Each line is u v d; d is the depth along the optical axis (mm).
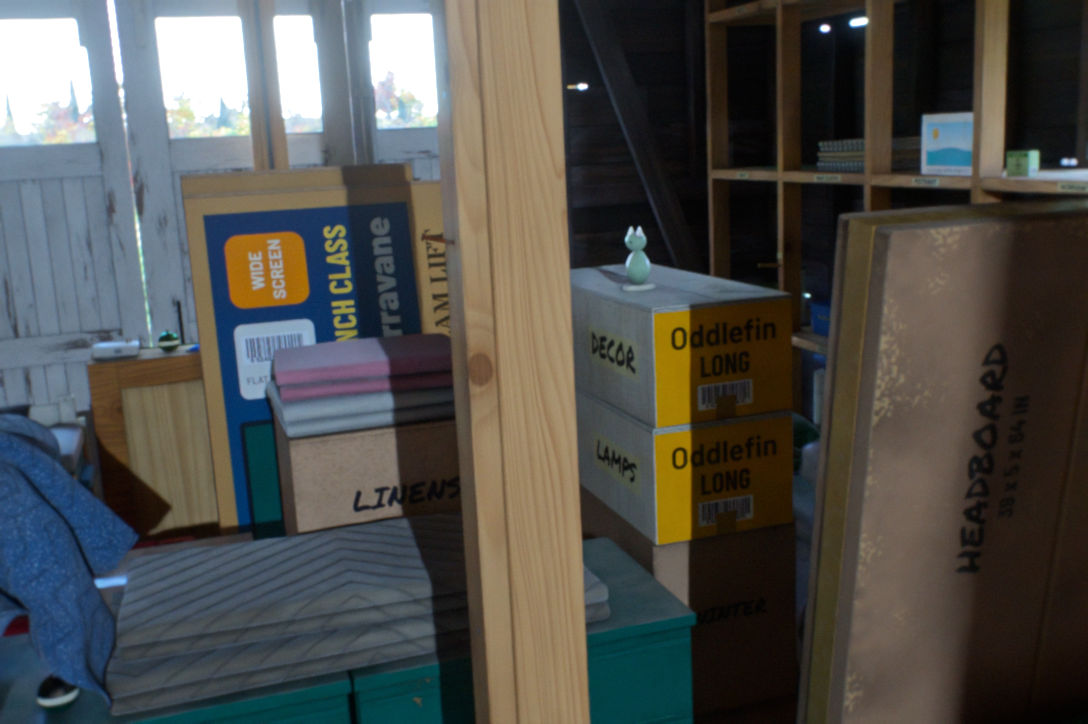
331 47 4725
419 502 2471
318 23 4687
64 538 1769
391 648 1996
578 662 1510
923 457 1548
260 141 4532
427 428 2448
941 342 1496
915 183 3785
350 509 2424
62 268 4551
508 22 1331
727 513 2412
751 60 5509
